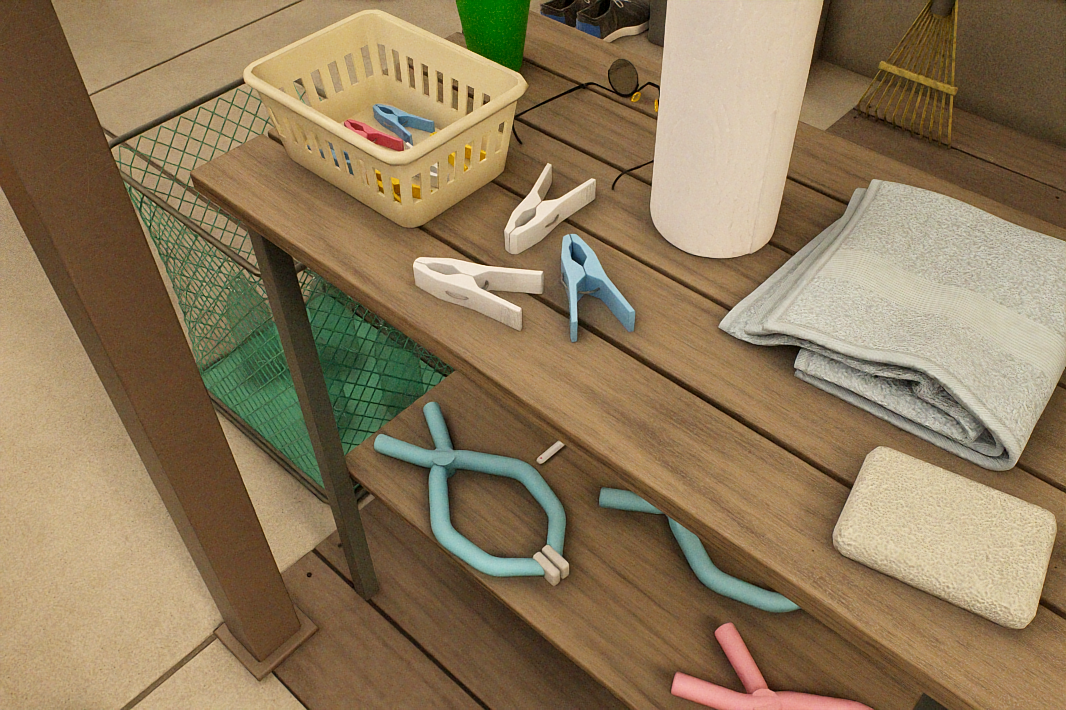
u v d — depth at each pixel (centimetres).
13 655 127.8
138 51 241.0
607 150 84.5
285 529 140.7
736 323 67.8
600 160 84.1
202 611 131.7
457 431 117.2
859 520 54.4
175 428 92.7
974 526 53.9
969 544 53.1
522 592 101.7
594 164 83.1
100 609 132.3
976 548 52.9
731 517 57.5
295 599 132.0
